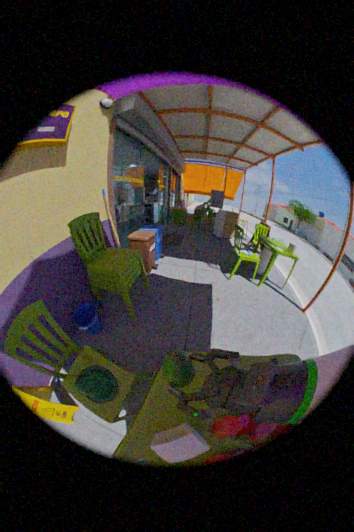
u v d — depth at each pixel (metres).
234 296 1.447
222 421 0.092
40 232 0.440
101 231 0.988
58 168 0.339
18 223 0.218
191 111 0.598
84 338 0.844
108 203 1.136
